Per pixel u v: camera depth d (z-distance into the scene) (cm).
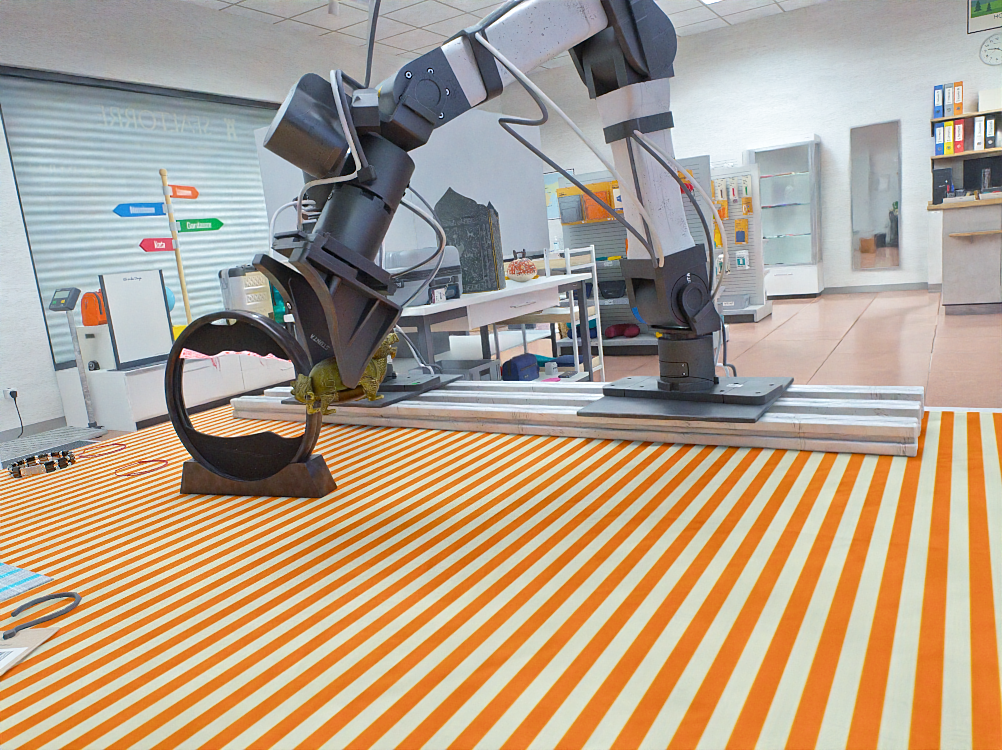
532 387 102.6
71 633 49.7
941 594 43.2
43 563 63.1
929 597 43.0
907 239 804.7
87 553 64.3
